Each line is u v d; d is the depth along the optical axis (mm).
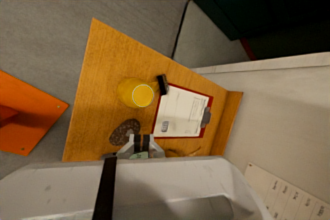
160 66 395
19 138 864
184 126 513
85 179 88
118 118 357
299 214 397
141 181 92
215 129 658
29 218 66
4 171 867
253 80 592
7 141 835
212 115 615
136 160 109
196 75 493
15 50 776
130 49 334
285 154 453
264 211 81
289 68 484
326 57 405
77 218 70
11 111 786
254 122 555
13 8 737
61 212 70
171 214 79
